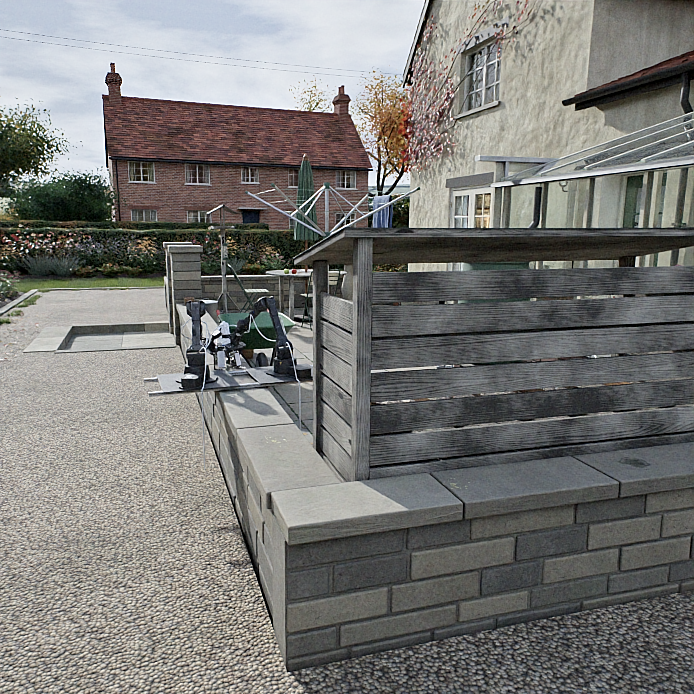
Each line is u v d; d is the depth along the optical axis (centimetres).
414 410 211.5
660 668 189.8
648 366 238.2
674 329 238.7
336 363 229.5
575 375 228.9
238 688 179.5
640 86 627.9
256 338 529.1
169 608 216.1
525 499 199.4
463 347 212.9
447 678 183.8
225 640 199.7
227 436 317.3
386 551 190.5
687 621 212.2
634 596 224.3
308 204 898.1
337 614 189.1
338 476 234.4
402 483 206.5
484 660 191.5
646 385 239.5
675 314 237.6
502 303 214.5
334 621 189.3
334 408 234.9
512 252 252.3
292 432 256.4
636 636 203.9
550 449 231.5
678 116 602.6
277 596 195.3
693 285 237.7
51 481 321.8
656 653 196.3
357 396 204.3
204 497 302.8
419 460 221.1
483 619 207.2
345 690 178.8
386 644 196.2
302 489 201.4
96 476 328.0
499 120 890.4
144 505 294.2
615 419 238.0
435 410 214.0
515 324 217.5
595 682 183.4
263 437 250.2
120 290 1248.1
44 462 347.3
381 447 210.2
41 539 263.3
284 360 341.9
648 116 636.5
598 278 224.4
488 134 919.3
